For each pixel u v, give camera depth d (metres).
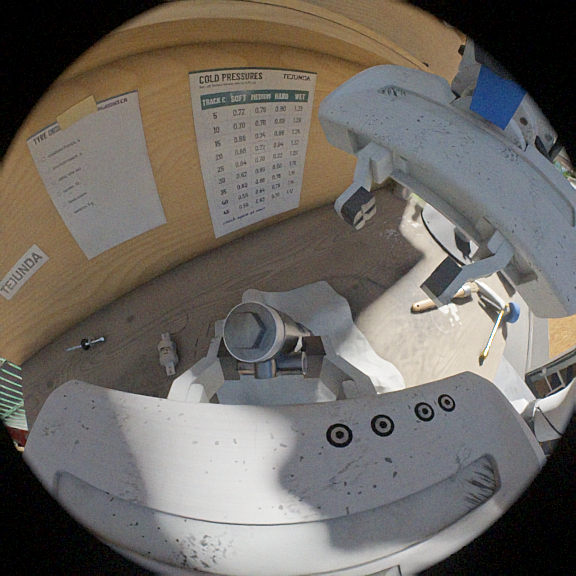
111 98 0.116
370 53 0.132
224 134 0.246
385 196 0.606
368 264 0.422
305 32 0.098
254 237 0.439
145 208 0.256
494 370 0.294
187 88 0.164
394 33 0.175
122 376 0.255
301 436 0.052
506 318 0.356
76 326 0.284
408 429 0.051
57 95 0.064
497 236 0.063
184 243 0.353
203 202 0.317
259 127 0.267
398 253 0.452
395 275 0.412
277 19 0.073
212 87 0.180
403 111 0.081
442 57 0.245
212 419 0.055
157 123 0.179
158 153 0.210
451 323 0.355
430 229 0.516
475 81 0.054
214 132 0.235
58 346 0.253
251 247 0.422
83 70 0.061
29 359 0.216
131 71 0.106
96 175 0.171
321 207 0.524
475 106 0.052
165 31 0.059
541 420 0.169
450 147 0.069
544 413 0.170
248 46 0.150
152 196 0.250
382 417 0.056
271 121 0.268
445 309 0.371
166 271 0.370
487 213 0.063
